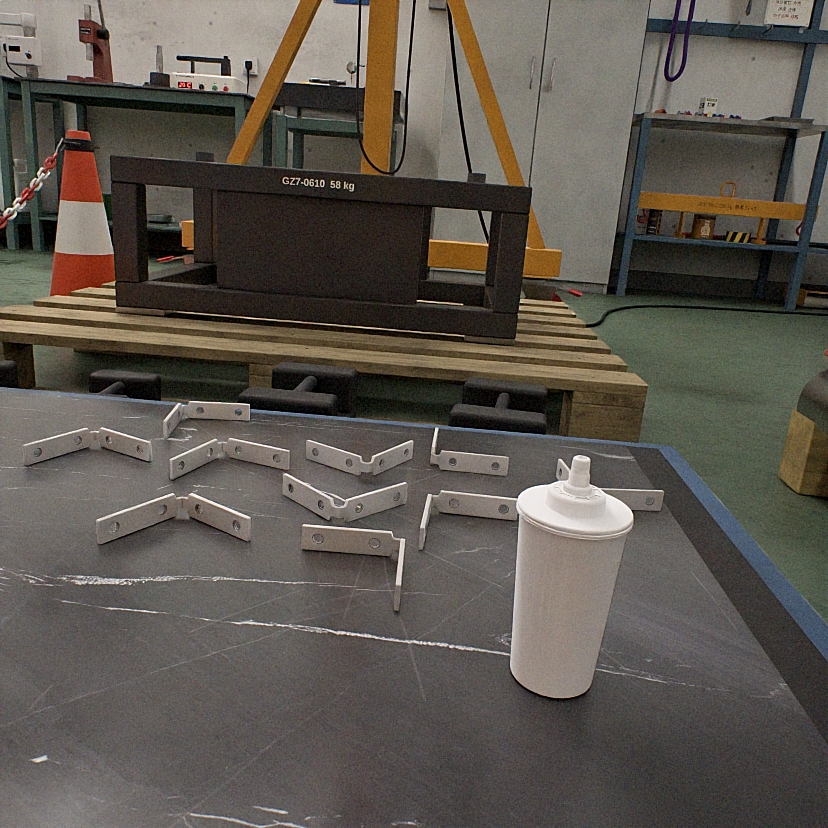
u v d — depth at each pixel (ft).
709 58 12.349
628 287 13.457
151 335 4.193
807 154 12.679
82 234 6.125
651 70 12.449
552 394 5.433
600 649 1.347
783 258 13.179
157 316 4.976
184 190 13.432
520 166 11.588
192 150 13.229
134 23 12.695
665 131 12.703
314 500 1.812
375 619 1.386
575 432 4.006
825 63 12.273
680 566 1.689
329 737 1.079
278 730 1.085
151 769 0.996
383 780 1.008
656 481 2.239
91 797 0.944
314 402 3.034
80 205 6.089
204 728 1.078
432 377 3.965
